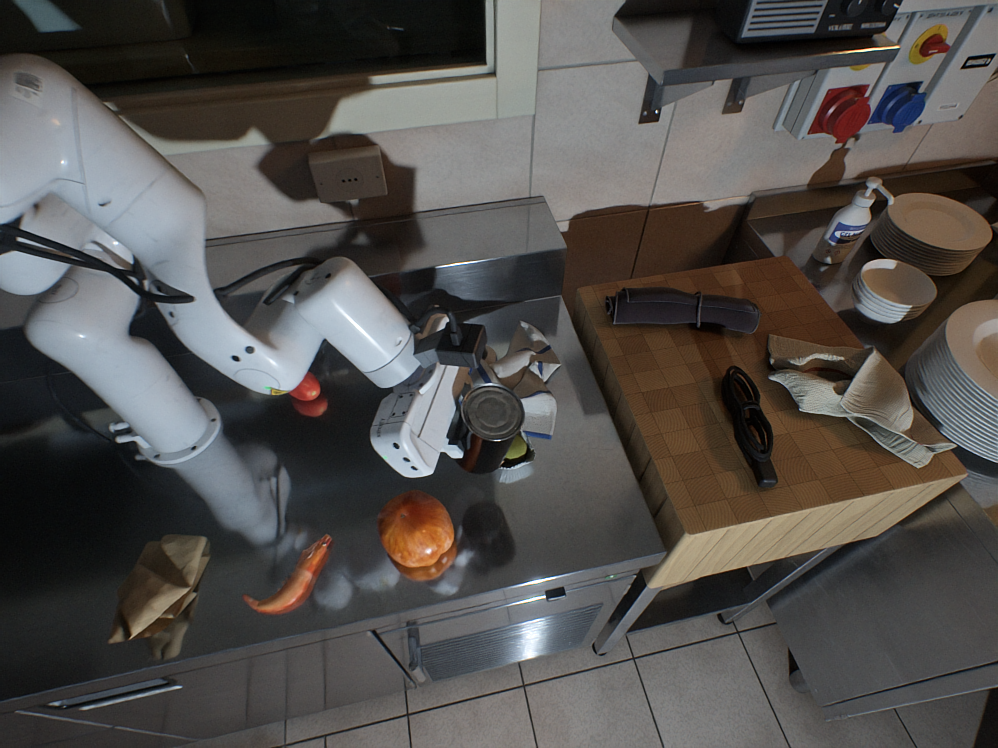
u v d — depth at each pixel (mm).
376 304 533
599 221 1164
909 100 956
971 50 948
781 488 764
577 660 1464
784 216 1231
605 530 778
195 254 471
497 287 1021
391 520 719
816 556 1065
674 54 758
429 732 1364
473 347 531
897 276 1009
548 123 964
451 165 987
